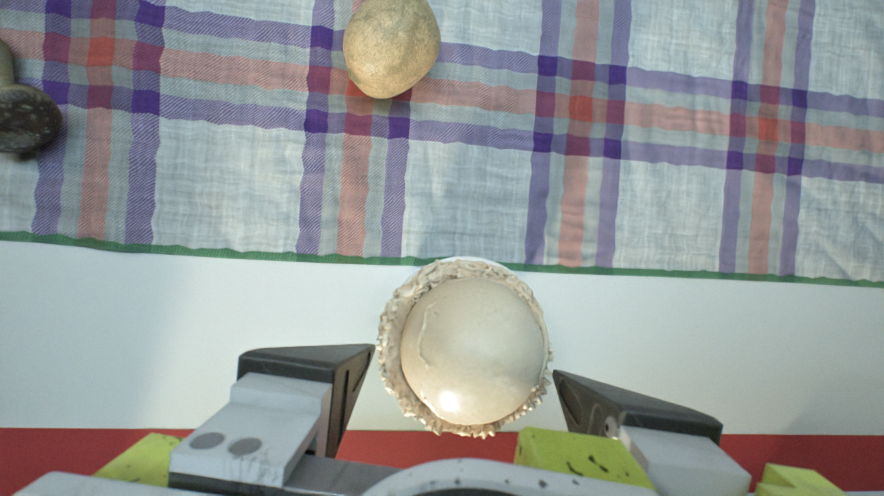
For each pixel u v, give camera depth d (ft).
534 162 0.709
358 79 0.582
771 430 0.788
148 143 0.618
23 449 0.611
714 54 0.752
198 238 0.637
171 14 0.623
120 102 0.603
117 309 0.626
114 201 0.609
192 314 0.641
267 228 0.651
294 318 0.662
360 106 0.665
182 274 0.637
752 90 0.764
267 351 0.343
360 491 0.239
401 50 0.533
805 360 0.795
